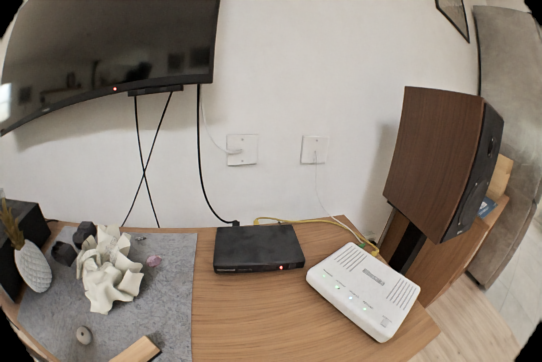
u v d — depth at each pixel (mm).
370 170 620
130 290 216
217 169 494
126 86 275
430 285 486
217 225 562
